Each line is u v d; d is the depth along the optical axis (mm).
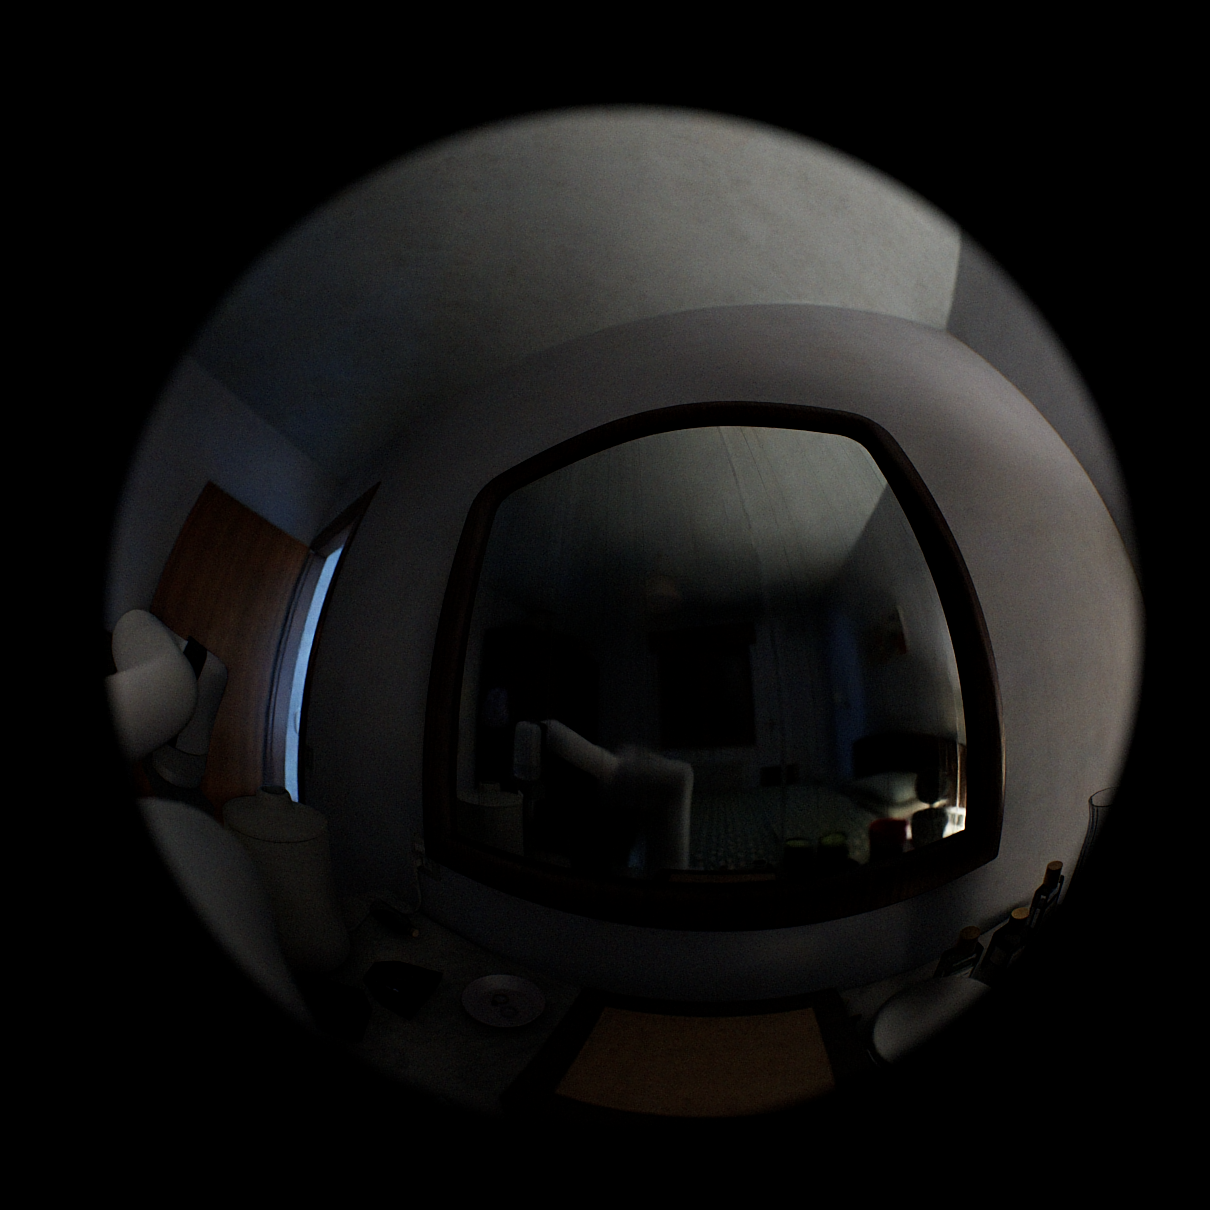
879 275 363
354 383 842
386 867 371
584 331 892
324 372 696
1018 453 229
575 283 674
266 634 899
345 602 721
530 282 645
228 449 537
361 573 734
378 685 526
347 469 1365
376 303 511
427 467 818
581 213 380
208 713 99
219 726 527
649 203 342
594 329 885
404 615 565
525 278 624
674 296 729
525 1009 145
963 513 277
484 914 299
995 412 270
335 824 452
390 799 420
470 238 396
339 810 460
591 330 889
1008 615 209
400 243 300
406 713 471
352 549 845
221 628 618
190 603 428
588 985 220
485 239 419
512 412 750
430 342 800
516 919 287
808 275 508
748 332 604
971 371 322
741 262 537
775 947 192
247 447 667
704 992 183
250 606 802
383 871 369
